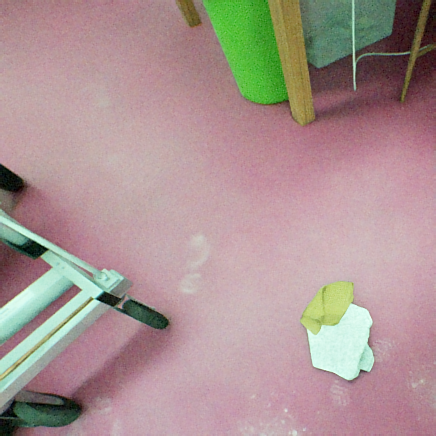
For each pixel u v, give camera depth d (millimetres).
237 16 929
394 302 831
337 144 1118
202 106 1217
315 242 920
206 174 1047
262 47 1020
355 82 1293
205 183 1028
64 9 1577
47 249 618
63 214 966
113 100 1233
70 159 1079
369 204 988
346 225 950
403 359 761
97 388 728
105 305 632
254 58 1048
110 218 960
